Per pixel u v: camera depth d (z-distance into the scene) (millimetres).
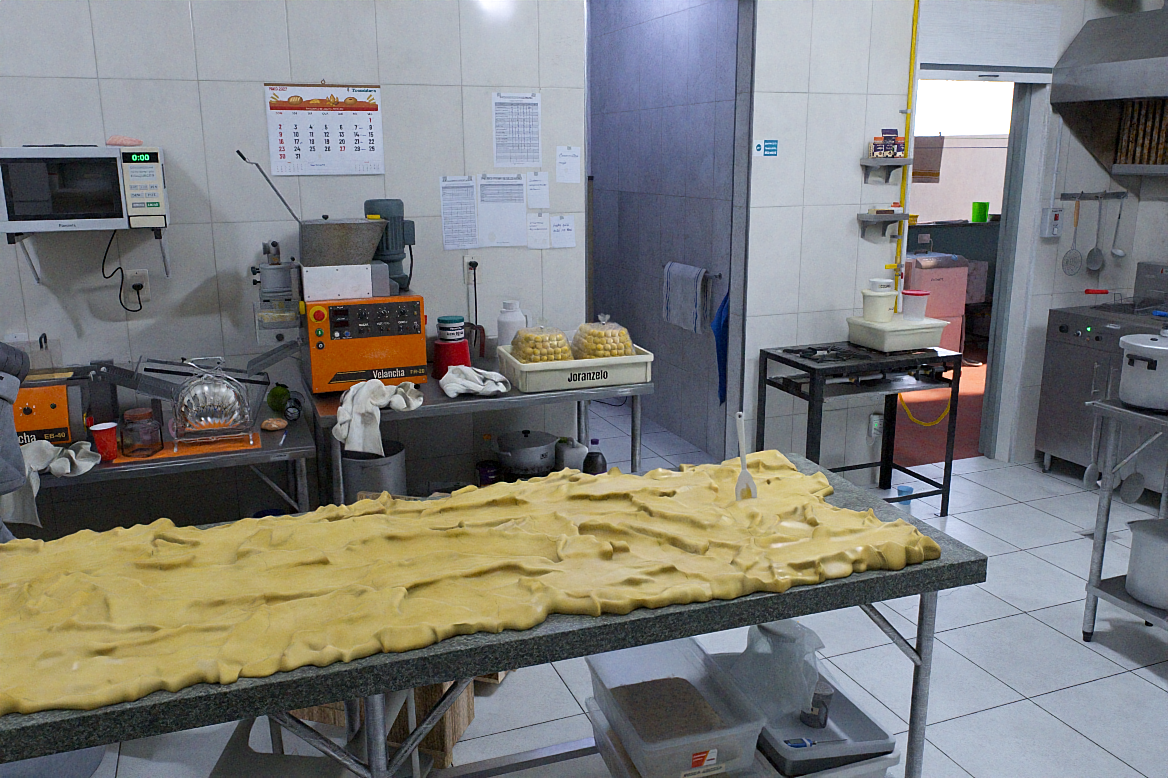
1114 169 5088
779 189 4424
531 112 3919
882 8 4415
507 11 3796
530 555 2069
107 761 2747
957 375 4395
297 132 3607
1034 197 4996
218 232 3585
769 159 4371
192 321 3619
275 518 2275
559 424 4275
